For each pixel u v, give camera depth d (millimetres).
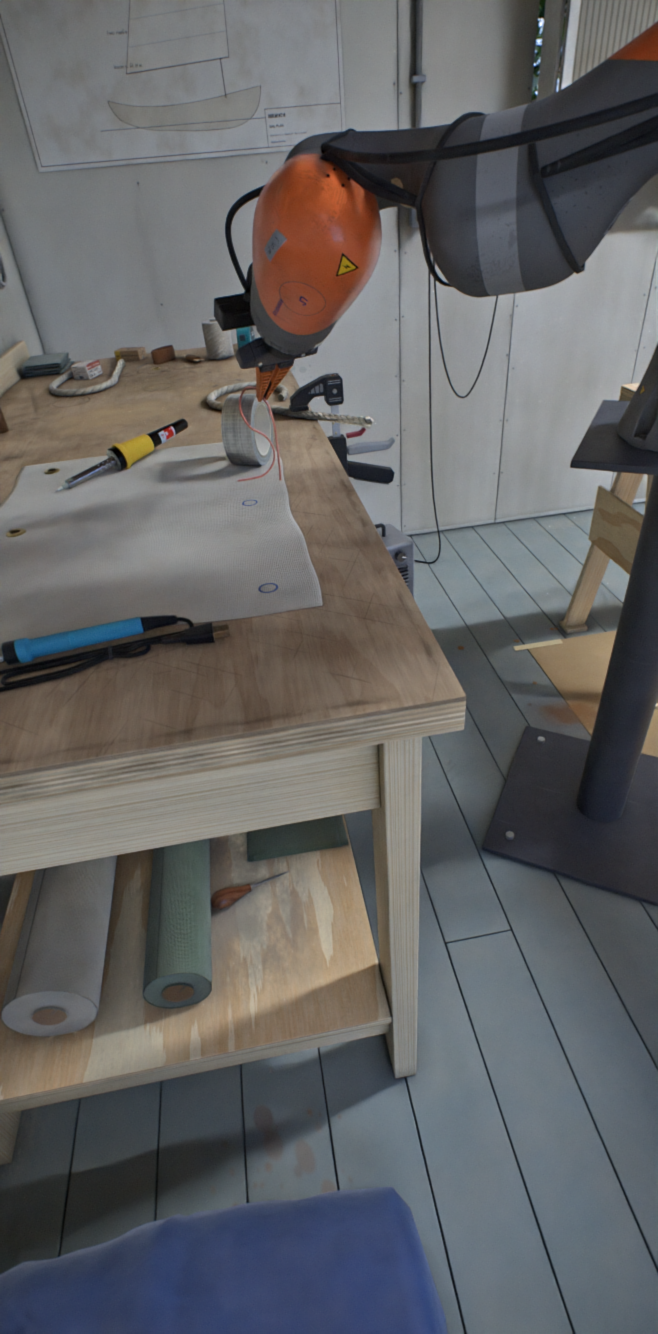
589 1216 929
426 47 1836
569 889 1352
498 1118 1034
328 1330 679
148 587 744
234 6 1722
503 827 1476
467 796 1575
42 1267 778
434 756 1693
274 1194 977
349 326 2233
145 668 616
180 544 831
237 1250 752
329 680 580
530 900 1338
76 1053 945
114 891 1163
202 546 821
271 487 969
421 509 2691
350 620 658
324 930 1072
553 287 2267
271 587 723
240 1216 800
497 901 1342
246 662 611
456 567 2504
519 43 1864
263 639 641
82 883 1043
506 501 2734
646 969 1207
